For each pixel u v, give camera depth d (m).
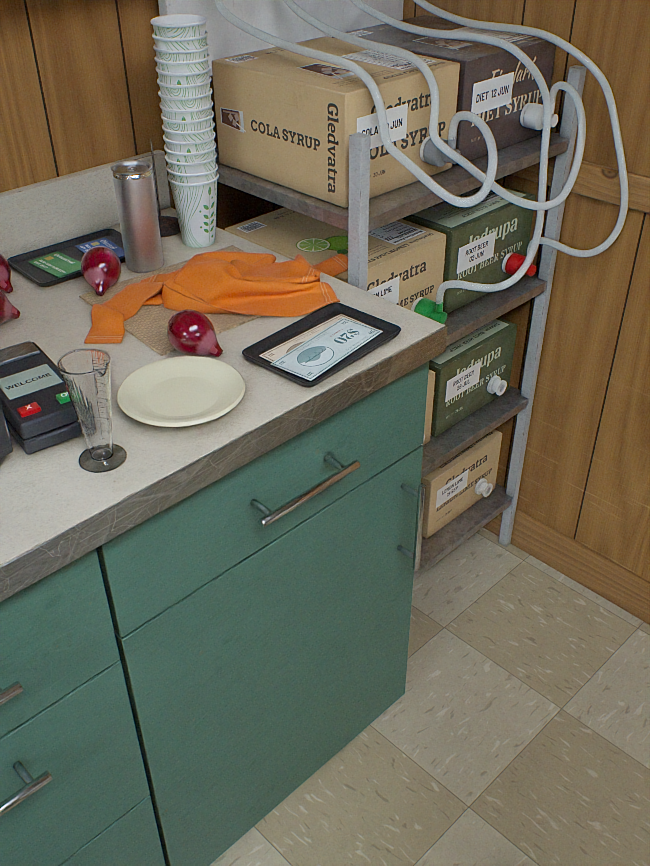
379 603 1.428
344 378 1.070
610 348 1.714
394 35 1.508
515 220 1.638
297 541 1.180
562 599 1.996
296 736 1.417
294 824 1.556
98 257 1.236
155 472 0.919
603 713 1.742
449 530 1.955
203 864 1.374
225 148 1.434
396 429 1.240
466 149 1.438
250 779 1.367
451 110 1.368
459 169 1.428
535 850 1.513
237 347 1.135
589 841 1.525
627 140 1.511
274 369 1.069
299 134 1.292
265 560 1.146
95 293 1.260
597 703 1.762
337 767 1.648
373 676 1.529
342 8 1.609
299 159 1.315
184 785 1.236
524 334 1.856
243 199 1.688
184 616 1.072
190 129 1.280
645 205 1.522
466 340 1.762
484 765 1.649
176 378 1.057
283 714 1.355
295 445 1.087
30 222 1.368
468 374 1.754
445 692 1.787
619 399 1.749
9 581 0.820
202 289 1.222
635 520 1.849
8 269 1.264
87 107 1.379
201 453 0.946
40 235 1.390
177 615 1.062
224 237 1.433
